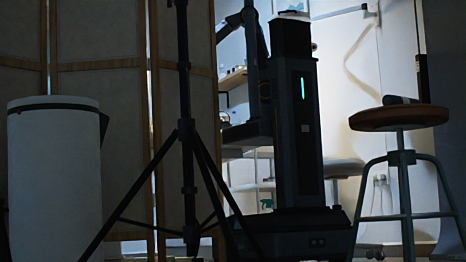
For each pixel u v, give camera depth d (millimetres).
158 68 3425
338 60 4831
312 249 3465
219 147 3690
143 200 3330
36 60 3398
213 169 1838
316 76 3669
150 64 3419
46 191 2715
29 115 2758
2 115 3224
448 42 3456
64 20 3465
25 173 2739
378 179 4343
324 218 3555
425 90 3615
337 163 3932
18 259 2724
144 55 3399
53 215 2706
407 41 4167
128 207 3332
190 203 1752
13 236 2756
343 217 3623
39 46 3420
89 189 2795
